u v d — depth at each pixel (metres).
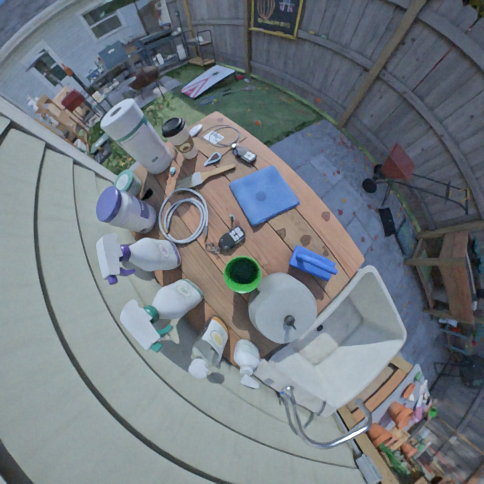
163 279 0.409
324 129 1.521
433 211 0.981
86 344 0.100
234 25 0.896
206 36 1.272
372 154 1.422
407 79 0.422
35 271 0.074
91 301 0.156
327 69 0.941
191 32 1.213
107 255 0.162
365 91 0.820
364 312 0.630
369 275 0.440
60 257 0.133
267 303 0.281
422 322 1.104
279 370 0.363
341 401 0.330
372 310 0.539
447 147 0.486
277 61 1.244
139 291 0.316
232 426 0.155
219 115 0.510
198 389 0.205
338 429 0.275
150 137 0.314
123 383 0.104
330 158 1.446
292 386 0.344
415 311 1.146
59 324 0.080
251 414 0.213
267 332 0.270
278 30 0.746
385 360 0.357
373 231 1.317
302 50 0.889
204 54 1.783
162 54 2.317
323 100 1.361
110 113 0.195
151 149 0.345
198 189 0.453
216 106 1.578
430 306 1.005
